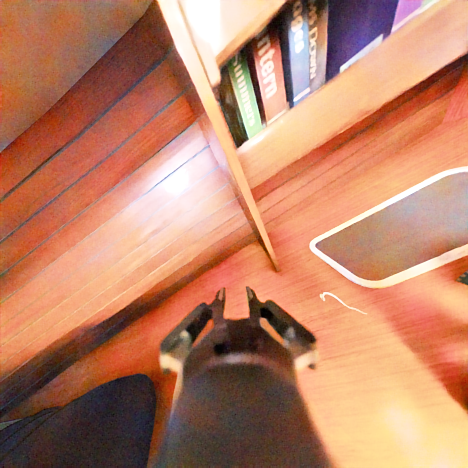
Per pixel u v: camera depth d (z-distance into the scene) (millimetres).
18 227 281
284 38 110
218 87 102
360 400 136
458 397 113
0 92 168
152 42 203
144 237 359
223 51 92
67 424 157
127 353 381
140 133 254
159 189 311
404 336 150
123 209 314
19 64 159
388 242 226
